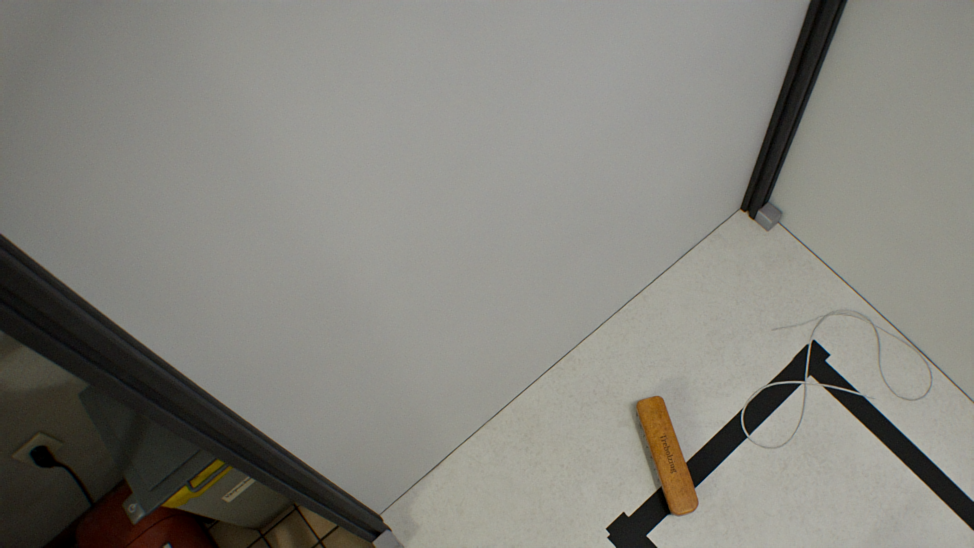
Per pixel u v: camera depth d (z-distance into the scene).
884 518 0.939
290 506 1.654
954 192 0.775
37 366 1.175
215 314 0.435
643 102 0.633
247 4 0.297
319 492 0.673
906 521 0.938
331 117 0.388
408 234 0.529
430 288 0.610
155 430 1.229
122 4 0.254
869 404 0.990
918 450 0.970
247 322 0.465
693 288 1.043
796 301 1.040
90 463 1.474
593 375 0.996
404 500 0.936
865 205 0.908
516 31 0.444
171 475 1.208
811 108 0.863
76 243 0.320
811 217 1.013
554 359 0.985
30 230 0.294
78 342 0.337
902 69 0.715
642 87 0.612
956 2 0.610
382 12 0.357
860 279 1.020
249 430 0.540
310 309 0.507
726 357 1.009
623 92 0.596
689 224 0.976
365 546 1.628
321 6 0.327
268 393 0.544
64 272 0.326
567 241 0.739
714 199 0.973
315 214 0.438
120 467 1.210
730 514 0.938
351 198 0.452
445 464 0.952
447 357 0.736
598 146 0.636
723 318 1.028
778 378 1.000
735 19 0.633
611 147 0.655
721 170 0.908
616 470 0.954
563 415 0.977
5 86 0.241
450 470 0.950
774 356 1.011
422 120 0.446
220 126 0.337
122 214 0.329
